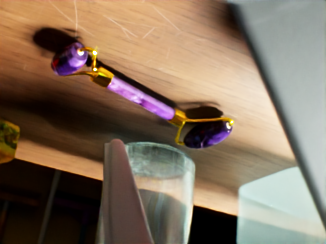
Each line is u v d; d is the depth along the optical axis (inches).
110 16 11.82
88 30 12.34
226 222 117.69
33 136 17.68
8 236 71.18
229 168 18.46
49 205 69.45
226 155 17.56
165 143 17.20
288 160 17.44
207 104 14.78
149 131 16.56
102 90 14.65
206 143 15.22
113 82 13.38
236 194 20.55
